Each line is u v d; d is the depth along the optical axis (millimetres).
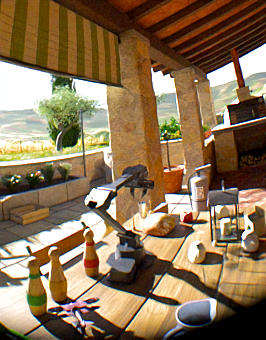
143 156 1638
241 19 3501
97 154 5362
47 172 3781
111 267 557
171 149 5472
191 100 3665
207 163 3283
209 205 750
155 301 372
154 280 483
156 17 2684
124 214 1489
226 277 399
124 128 1832
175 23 2699
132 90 1934
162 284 452
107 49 1941
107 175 4660
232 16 3238
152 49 2770
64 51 1485
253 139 4198
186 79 3869
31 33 1298
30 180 3285
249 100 4093
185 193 3013
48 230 2110
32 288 383
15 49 1169
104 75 1790
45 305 356
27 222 2284
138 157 1657
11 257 1407
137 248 652
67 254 1541
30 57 1241
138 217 1124
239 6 2793
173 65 3669
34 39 1302
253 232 553
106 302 394
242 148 4263
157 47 2847
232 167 3558
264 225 587
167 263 578
